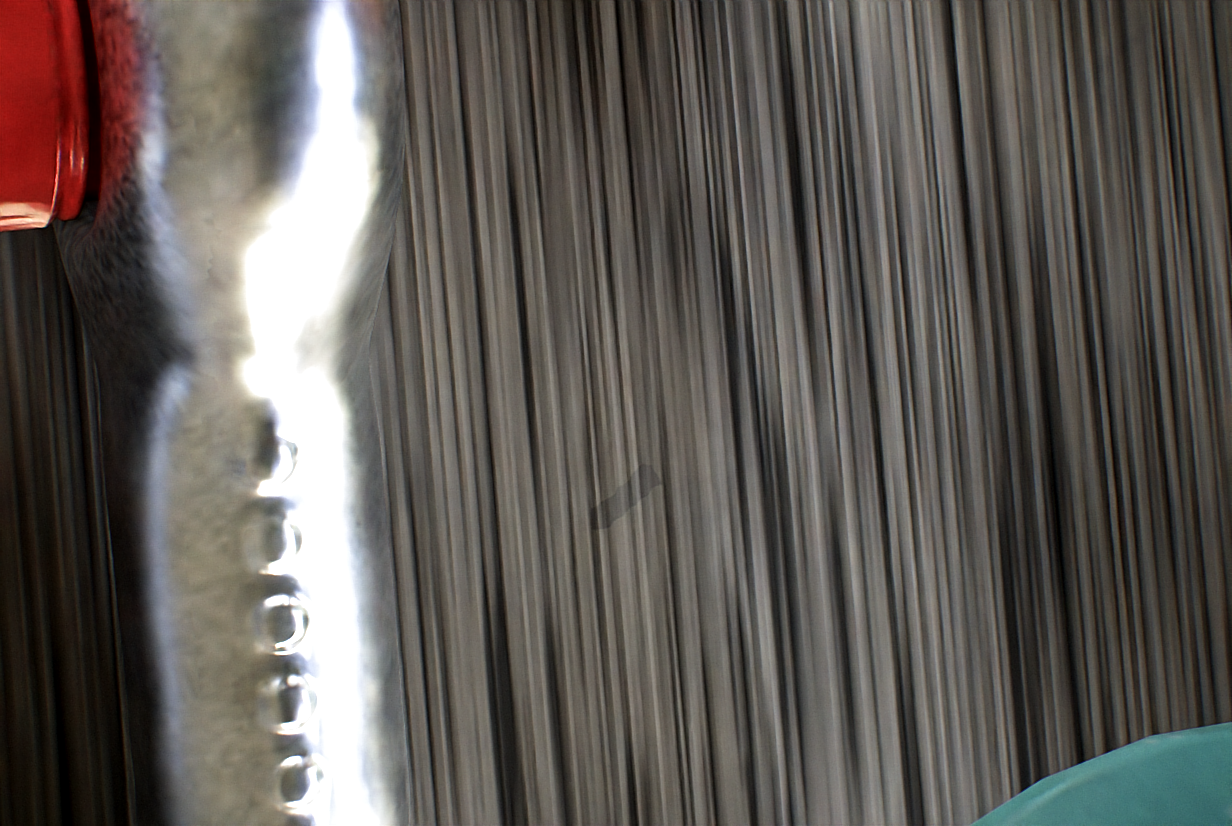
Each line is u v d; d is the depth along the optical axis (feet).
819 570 0.747
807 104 0.754
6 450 0.686
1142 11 0.785
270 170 0.580
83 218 0.643
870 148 0.758
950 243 0.764
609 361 0.733
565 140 0.733
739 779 0.737
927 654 0.755
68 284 0.692
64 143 0.602
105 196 0.600
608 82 0.737
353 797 0.637
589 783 0.725
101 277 0.615
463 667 0.717
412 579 0.714
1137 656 0.773
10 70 0.593
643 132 0.739
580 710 0.725
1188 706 0.777
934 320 0.761
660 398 0.737
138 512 0.628
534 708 0.722
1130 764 0.214
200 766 0.630
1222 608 0.782
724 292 0.743
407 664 0.712
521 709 0.721
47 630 0.686
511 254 0.727
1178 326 0.783
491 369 0.723
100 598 0.690
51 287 0.691
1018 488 0.766
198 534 0.623
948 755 0.755
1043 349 0.770
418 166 0.721
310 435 0.622
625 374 0.734
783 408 0.747
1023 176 0.771
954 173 0.765
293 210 0.585
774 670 0.742
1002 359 0.766
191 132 0.578
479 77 0.727
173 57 0.576
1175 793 0.214
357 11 0.583
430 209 0.721
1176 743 0.216
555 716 0.723
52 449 0.689
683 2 0.745
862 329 0.755
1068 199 0.775
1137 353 0.779
